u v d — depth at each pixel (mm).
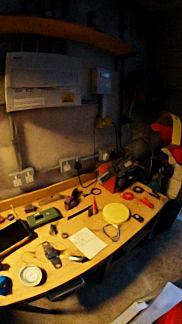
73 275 368
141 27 824
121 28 582
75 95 634
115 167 344
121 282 816
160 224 1434
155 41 951
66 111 738
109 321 467
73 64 560
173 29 744
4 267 337
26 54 412
